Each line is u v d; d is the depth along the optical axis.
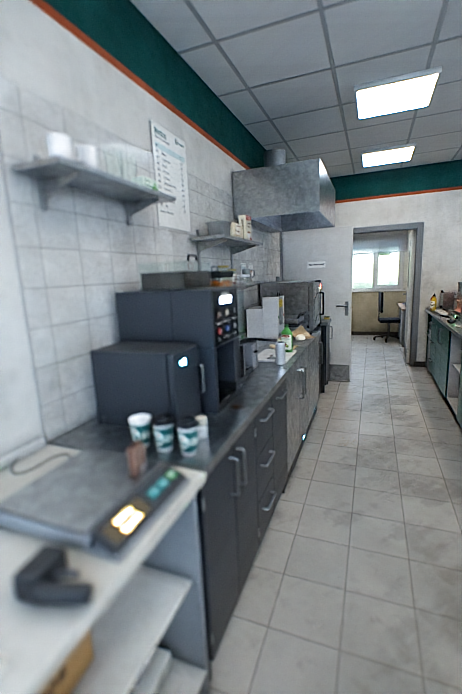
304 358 3.003
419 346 5.490
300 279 4.914
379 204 5.313
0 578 0.771
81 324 1.567
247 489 1.673
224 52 2.278
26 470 1.215
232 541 1.504
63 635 0.640
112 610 1.137
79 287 1.551
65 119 1.456
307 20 2.028
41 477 1.068
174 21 1.985
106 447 1.355
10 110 1.237
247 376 2.210
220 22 2.010
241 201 3.169
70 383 1.519
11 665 0.594
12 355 1.278
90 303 1.614
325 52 2.332
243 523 1.633
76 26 1.505
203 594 1.294
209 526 1.278
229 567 1.479
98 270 1.655
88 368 1.614
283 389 2.279
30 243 1.324
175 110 2.258
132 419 1.363
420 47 2.322
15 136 1.257
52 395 1.435
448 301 4.966
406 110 3.158
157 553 1.277
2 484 1.136
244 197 3.153
